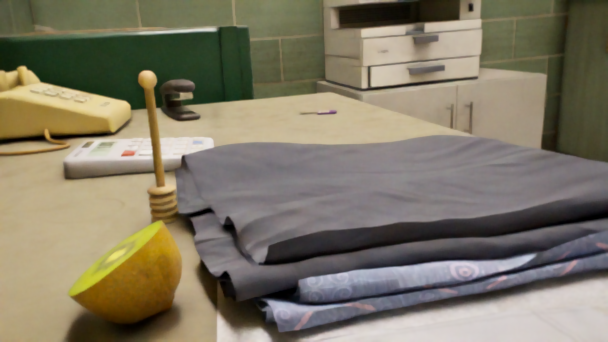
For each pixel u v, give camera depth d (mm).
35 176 563
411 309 259
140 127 810
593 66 2731
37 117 737
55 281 323
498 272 264
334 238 261
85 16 2290
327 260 258
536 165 376
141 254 245
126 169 547
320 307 242
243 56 1161
